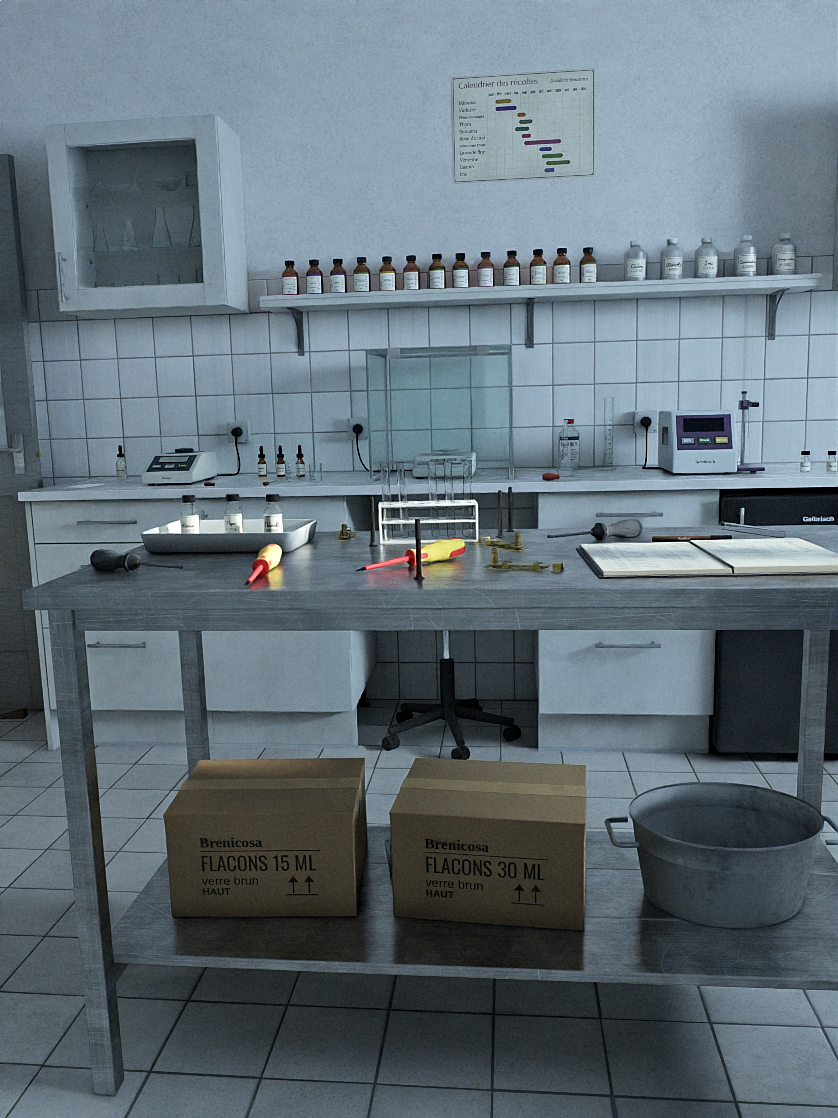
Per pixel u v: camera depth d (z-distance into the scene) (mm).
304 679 3064
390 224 3377
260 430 3553
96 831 1514
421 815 1622
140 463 3625
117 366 3572
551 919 1610
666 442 3034
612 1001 1789
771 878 1569
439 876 1636
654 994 1806
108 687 3143
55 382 3608
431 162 3327
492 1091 1565
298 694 3075
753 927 1599
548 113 3256
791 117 3178
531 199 3312
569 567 1487
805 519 2772
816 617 1326
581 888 1589
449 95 3283
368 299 3233
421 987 1850
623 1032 1700
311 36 3299
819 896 1691
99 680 3142
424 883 1644
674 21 3167
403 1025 1737
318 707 3075
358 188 3368
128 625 1439
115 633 3108
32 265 3541
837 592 1285
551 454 3452
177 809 1667
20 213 3513
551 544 1731
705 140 3219
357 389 3489
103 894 1537
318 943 1589
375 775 2923
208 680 3100
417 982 1866
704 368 3344
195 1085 1596
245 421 3508
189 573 1530
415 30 3260
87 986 1544
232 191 3275
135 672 3123
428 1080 1593
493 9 3222
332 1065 1636
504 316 3388
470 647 3606
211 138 3101
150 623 1434
